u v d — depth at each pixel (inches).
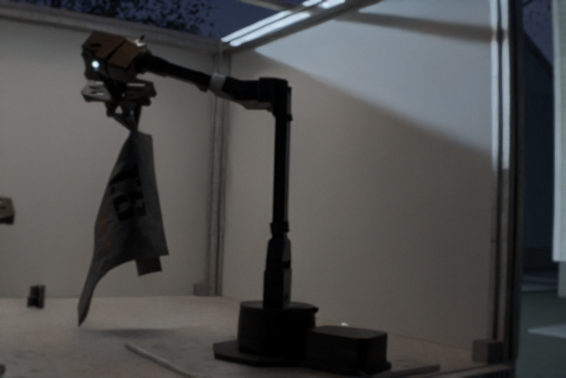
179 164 78.34
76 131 71.45
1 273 66.61
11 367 34.44
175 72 43.67
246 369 37.56
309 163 65.90
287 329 40.16
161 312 62.73
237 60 79.46
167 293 77.14
